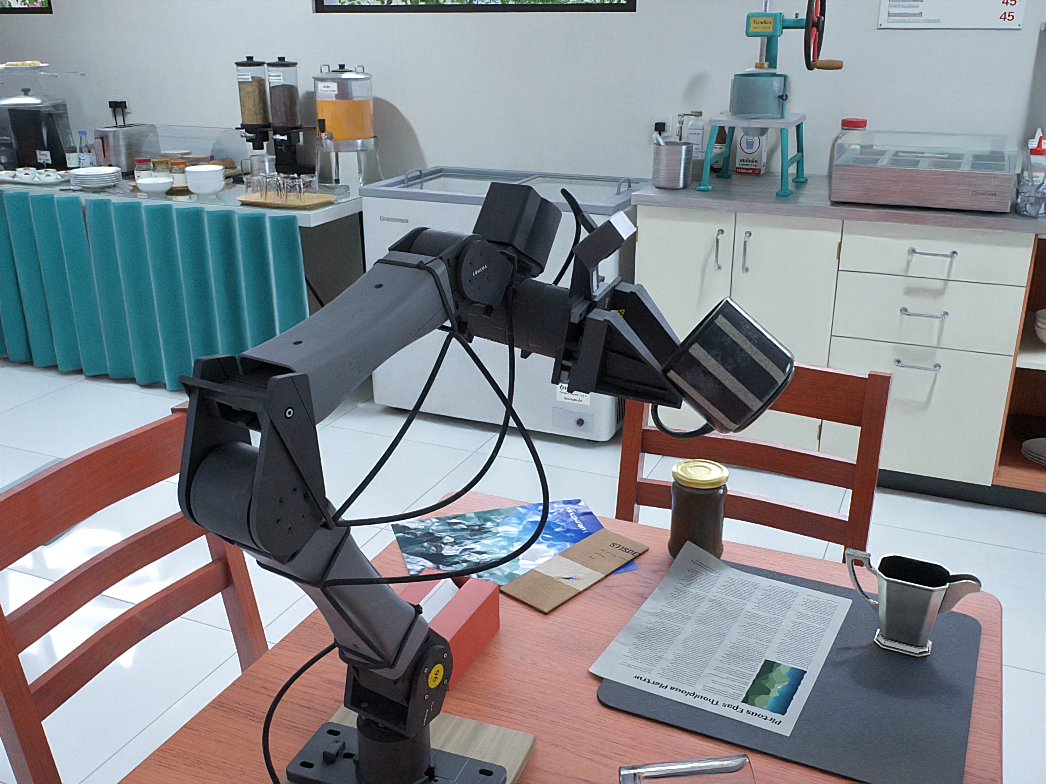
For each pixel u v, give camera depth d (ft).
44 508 4.021
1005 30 10.272
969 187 9.191
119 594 8.688
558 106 12.428
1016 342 9.418
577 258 2.801
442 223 11.263
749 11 11.191
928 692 3.460
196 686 7.503
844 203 9.743
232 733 3.298
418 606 2.778
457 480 10.752
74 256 13.091
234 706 3.425
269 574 8.983
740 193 10.293
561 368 2.814
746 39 11.299
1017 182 9.639
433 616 3.646
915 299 9.593
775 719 3.330
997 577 8.876
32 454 11.435
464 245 2.652
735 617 3.887
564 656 3.680
